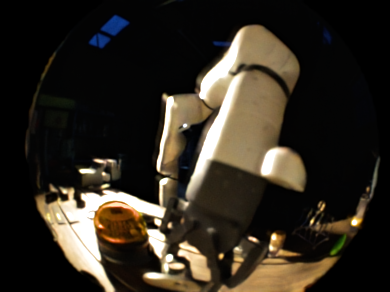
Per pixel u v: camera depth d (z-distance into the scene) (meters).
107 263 0.183
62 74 1.339
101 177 0.714
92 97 2.157
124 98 2.898
